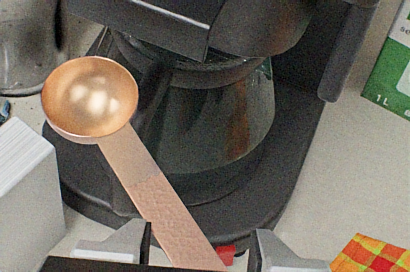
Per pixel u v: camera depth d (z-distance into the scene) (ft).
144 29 1.054
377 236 1.844
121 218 1.665
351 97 2.095
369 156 1.984
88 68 1.054
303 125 1.853
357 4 0.962
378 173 1.955
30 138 1.412
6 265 1.541
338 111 2.060
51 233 1.652
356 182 1.930
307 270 0.733
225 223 1.668
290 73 1.880
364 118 2.057
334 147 1.987
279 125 1.844
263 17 1.079
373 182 1.937
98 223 1.773
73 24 2.128
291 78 1.894
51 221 1.610
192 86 1.373
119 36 1.376
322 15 1.678
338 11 1.649
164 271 0.692
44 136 1.747
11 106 1.937
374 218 1.873
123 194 1.399
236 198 1.709
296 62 1.839
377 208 1.892
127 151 0.959
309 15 1.127
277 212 1.706
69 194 1.691
